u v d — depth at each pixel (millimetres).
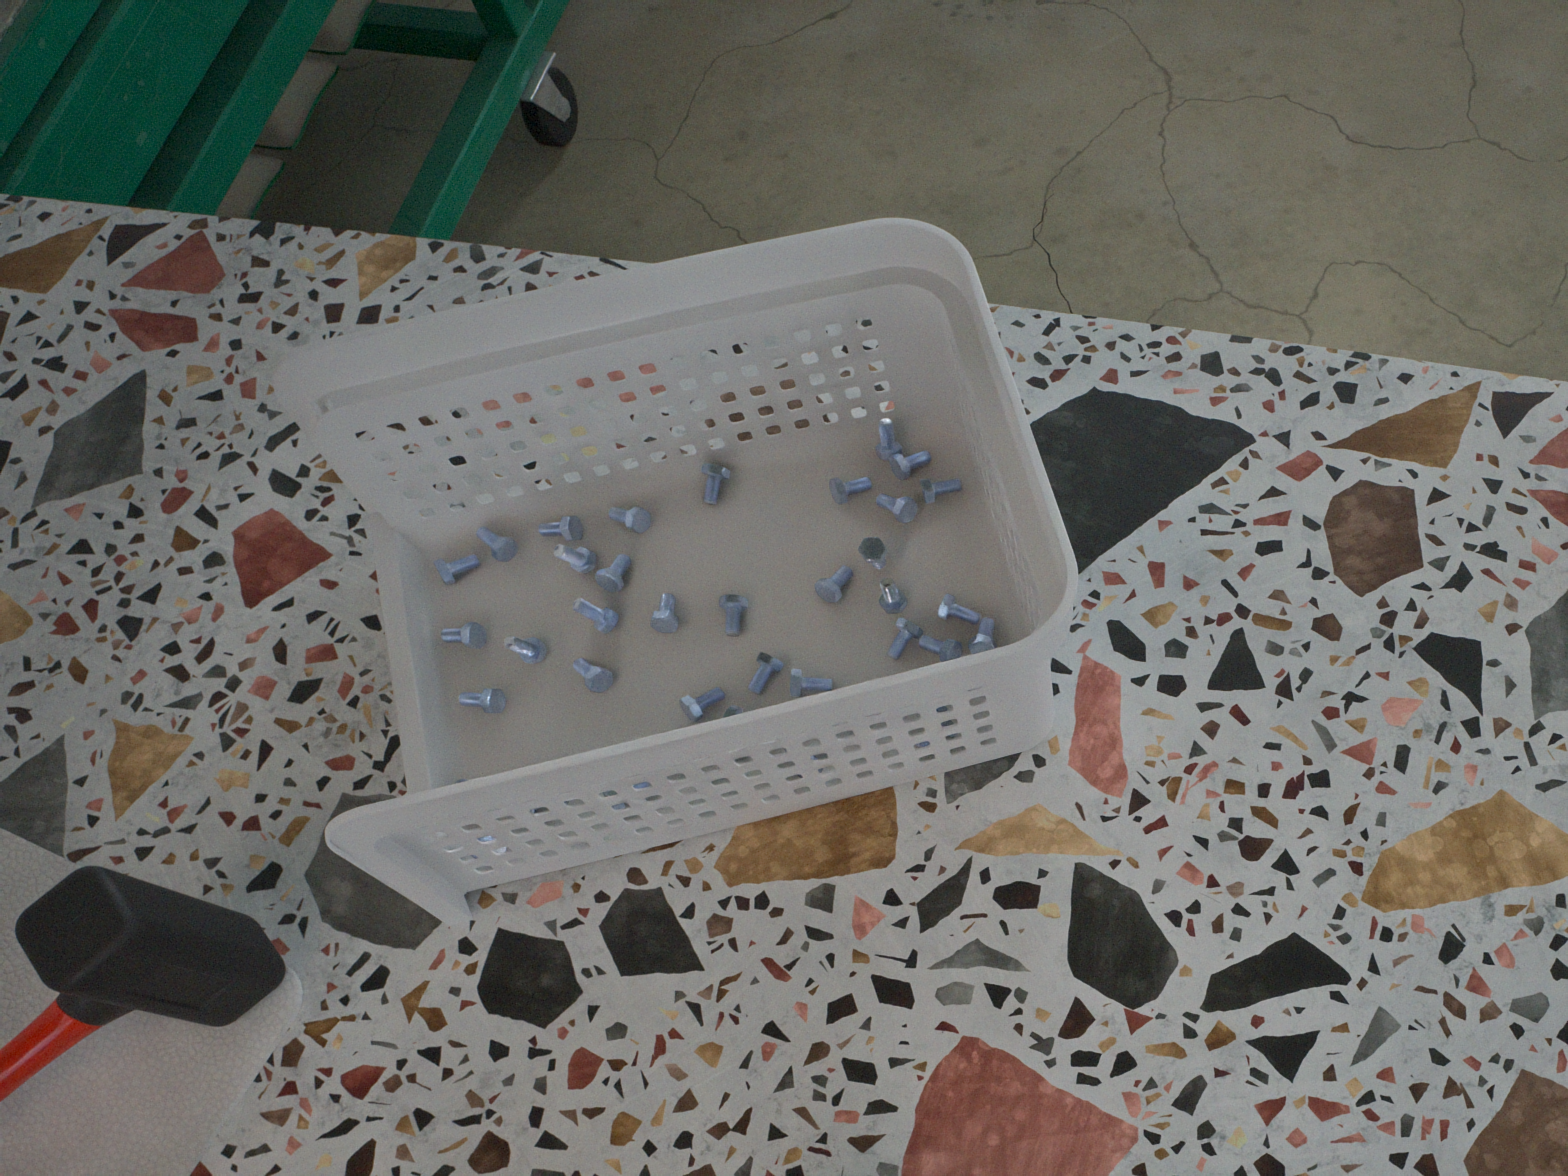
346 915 648
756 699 678
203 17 1204
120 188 1162
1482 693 684
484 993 637
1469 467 725
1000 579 699
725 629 683
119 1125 613
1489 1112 620
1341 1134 617
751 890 652
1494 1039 630
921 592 699
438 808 536
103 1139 611
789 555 704
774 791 633
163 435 734
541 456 673
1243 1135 617
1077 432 732
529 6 1683
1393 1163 613
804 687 672
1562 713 681
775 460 719
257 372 746
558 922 647
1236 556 708
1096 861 657
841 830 662
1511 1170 612
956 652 681
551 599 694
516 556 701
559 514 708
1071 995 637
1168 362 746
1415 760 673
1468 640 693
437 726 665
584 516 709
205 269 769
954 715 614
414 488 667
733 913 649
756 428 699
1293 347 749
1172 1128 618
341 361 598
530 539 705
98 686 686
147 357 750
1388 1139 617
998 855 658
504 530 705
